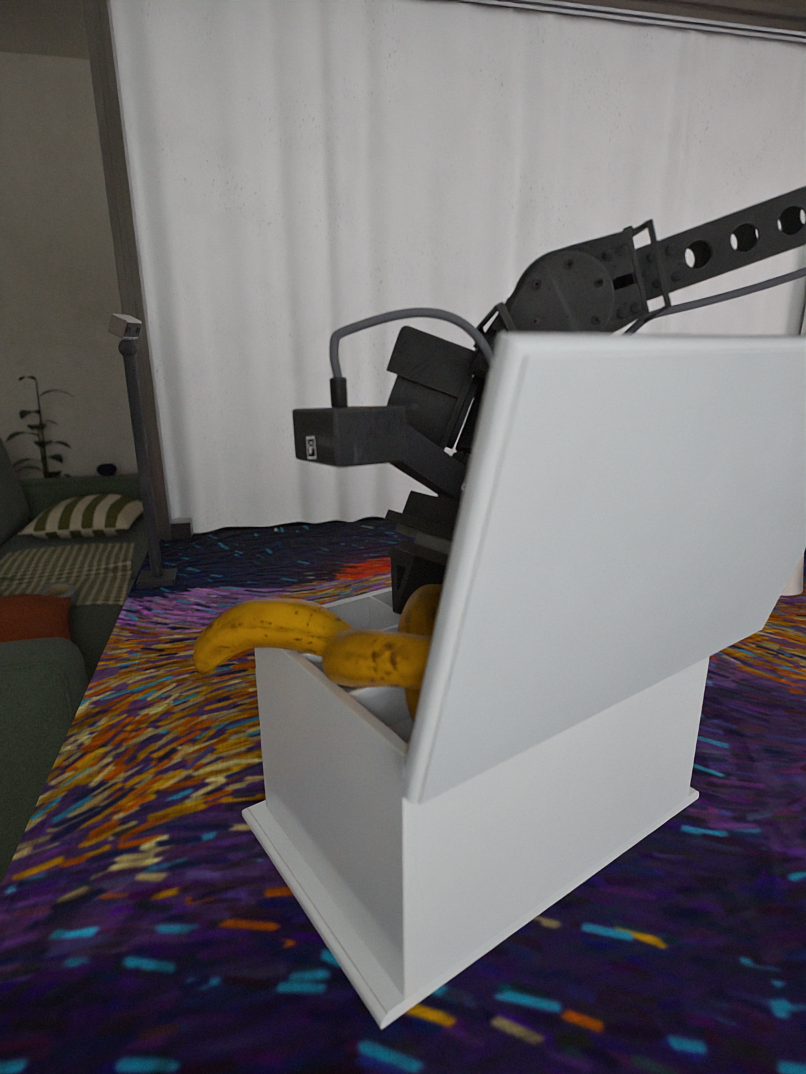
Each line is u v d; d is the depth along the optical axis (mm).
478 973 396
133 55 1104
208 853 492
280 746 471
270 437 1343
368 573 1096
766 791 554
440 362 403
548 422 211
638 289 377
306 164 1209
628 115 1335
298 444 392
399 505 1447
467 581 232
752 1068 343
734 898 448
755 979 390
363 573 1096
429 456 398
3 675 1214
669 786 508
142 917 437
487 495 215
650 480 269
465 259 1329
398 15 1176
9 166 2999
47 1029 366
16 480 2731
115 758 607
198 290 1237
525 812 397
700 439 276
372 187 1258
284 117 1185
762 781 567
